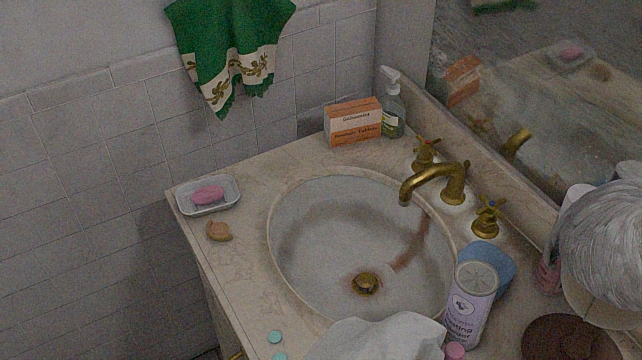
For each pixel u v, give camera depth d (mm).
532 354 931
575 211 744
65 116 1128
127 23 1084
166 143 1287
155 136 1262
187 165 1357
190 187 1214
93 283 1445
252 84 1181
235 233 1144
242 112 1340
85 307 1483
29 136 1117
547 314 992
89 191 1266
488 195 1184
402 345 887
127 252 1436
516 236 1123
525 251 1097
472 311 871
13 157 1128
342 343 936
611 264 672
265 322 1002
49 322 1453
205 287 1428
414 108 1316
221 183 1231
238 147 1401
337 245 1319
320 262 1291
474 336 924
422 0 1178
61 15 1016
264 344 973
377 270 1276
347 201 1326
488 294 841
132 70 1137
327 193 1314
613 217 684
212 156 1378
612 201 706
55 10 1006
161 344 1742
